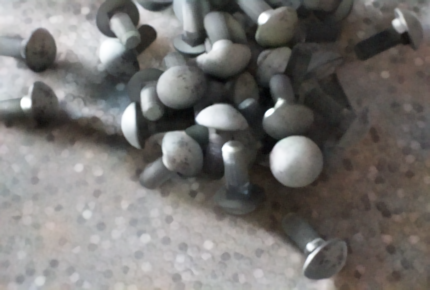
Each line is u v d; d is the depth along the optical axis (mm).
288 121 480
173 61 517
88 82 549
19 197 517
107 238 504
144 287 490
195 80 495
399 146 523
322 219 504
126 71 531
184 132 532
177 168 482
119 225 507
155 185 507
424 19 561
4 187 520
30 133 535
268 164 503
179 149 483
